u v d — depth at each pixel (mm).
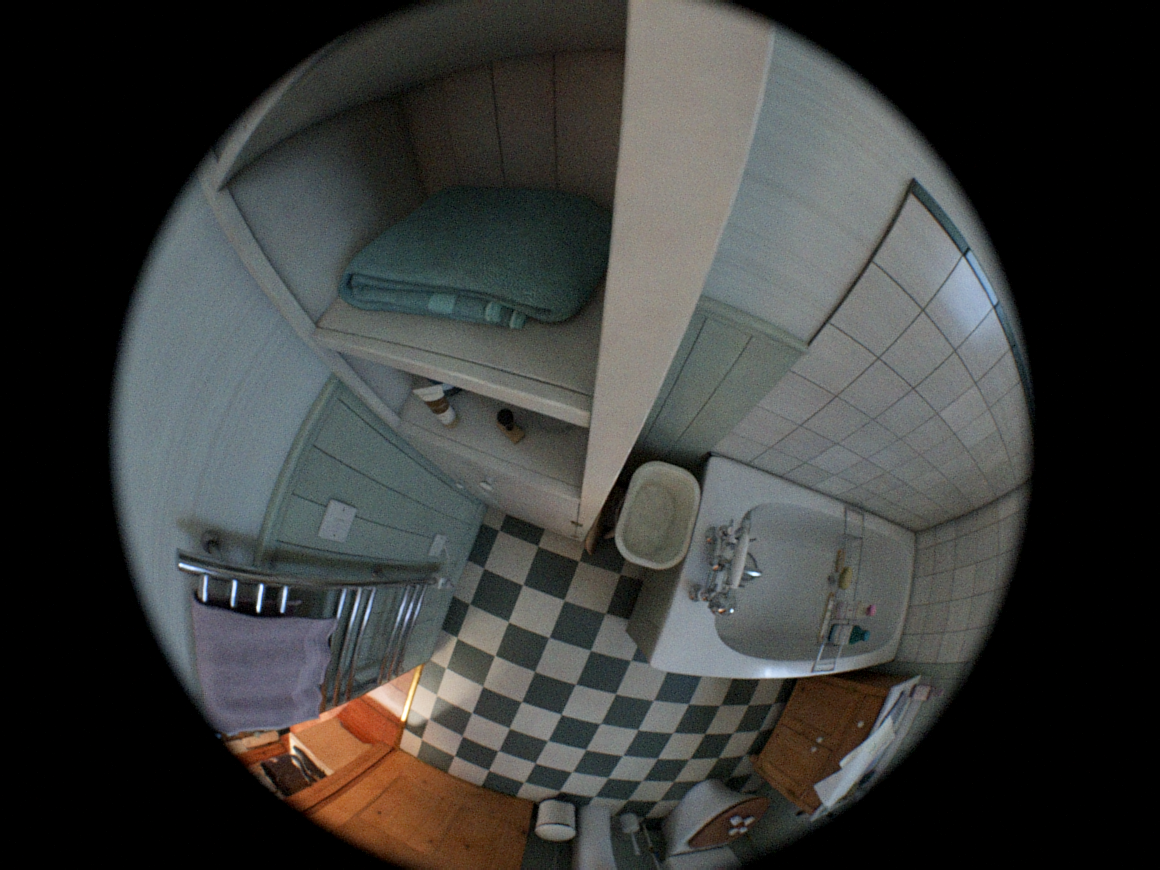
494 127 229
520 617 1177
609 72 132
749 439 756
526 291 208
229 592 142
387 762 580
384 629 671
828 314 339
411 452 686
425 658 996
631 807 618
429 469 794
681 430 849
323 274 257
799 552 1111
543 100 184
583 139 234
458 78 142
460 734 870
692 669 628
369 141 181
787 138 142
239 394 209
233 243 98
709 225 67
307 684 237
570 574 1264
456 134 239
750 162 205
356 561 533
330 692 378
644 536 911
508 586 1236
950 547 402
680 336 115
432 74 113
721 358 543
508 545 1315
